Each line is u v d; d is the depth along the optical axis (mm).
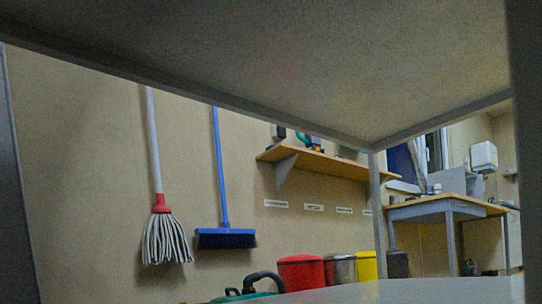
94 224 1038
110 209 1075
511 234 3537
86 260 1020
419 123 1180
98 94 1042
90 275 1028
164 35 608
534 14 83
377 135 1266
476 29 681
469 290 728
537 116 86
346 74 819
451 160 3423
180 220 1268
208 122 1358
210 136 1366
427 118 1141
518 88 88
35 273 677
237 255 1474
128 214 1120
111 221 1078
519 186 93
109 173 1072
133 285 1131
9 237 633
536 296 93
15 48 877
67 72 974
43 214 933
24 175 898
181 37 620
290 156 1537
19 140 889
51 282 948
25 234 653
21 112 891
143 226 1159
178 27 593
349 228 2112
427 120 1158
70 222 986
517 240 3744
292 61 741
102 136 1054
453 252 2102
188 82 765
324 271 1682
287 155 1531
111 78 1071
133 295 1131
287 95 895
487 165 3711
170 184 1236
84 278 1015
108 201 1070
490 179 4468
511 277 978
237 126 1470
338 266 1672
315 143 1642
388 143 1291
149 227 1123
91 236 1031
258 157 1525
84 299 1014
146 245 1114
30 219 910
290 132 1723
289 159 1546
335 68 788
